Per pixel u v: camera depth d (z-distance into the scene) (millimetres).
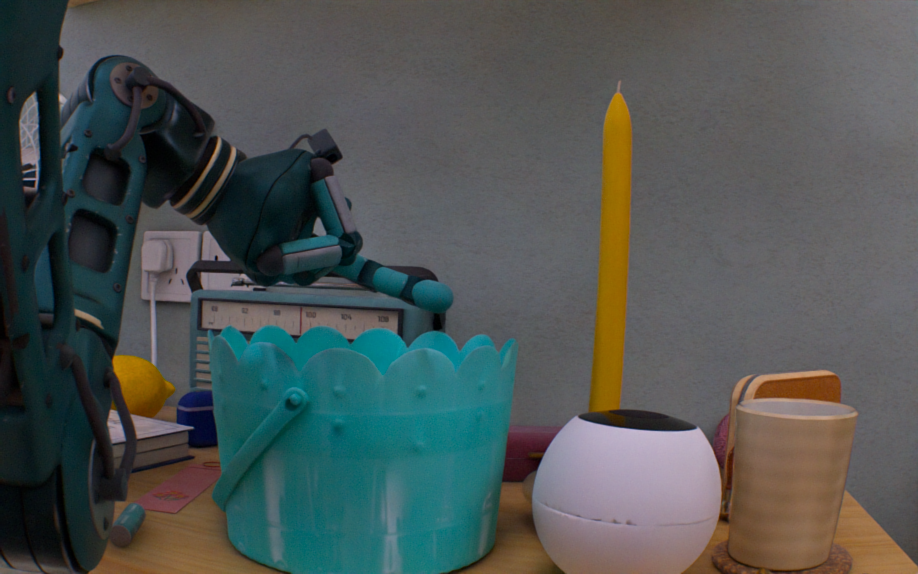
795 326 721
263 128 860
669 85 751
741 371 734
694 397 746
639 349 760
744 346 734
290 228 505
